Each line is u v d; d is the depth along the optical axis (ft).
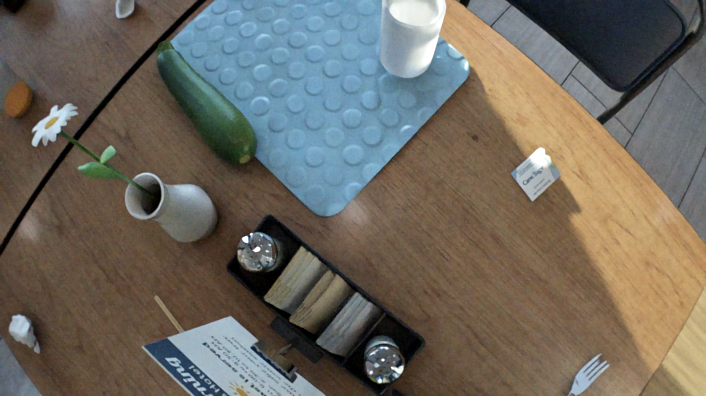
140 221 1.614
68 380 1.518
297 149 1.636
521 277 1.563
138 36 1.737
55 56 1.742
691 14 4.430
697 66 4.307
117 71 1.714
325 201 1.606
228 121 1.475
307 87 1.672
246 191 1.624
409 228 1.596
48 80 1.723
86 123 1.689
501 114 1.654
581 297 1.546
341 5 1.725
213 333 0.933
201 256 1.591
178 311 1.562
